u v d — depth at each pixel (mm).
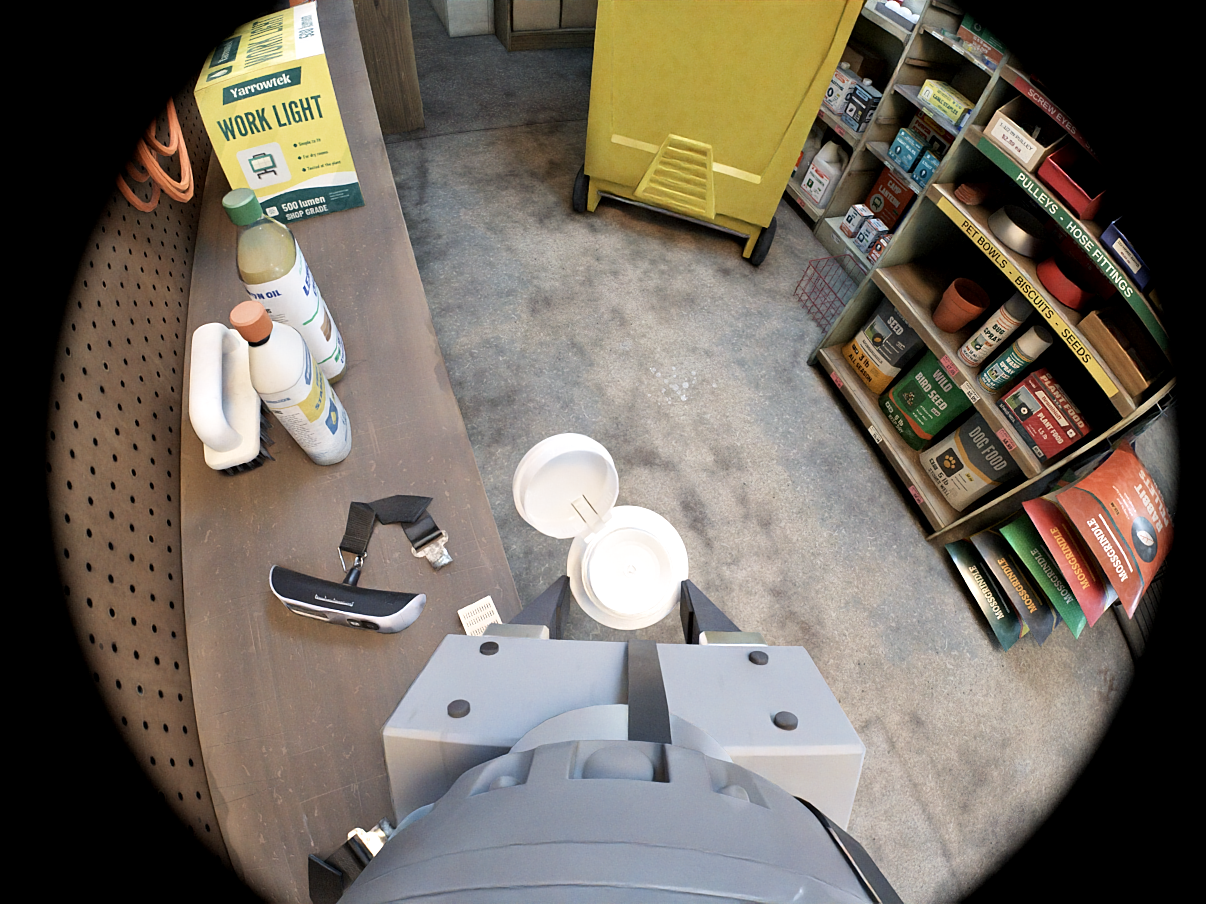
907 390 1486
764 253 1921
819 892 54
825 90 1382
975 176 1175
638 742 85
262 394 344
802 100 1434
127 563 314
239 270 373
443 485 452
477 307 1750
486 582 415
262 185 542
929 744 1209
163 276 470
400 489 445
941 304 1272
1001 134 939
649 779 75
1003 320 1111
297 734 340
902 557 1472
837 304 1997
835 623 1348
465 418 1524
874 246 1964
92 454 302
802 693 136
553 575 1322
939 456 1448
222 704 340
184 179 416
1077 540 1110
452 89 2520
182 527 400
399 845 66
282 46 465
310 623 380
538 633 176
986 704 1274
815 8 1211
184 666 345
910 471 1509
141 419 382
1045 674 1332
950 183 1161
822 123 2139
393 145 2197
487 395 1574
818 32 1265
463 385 1582
